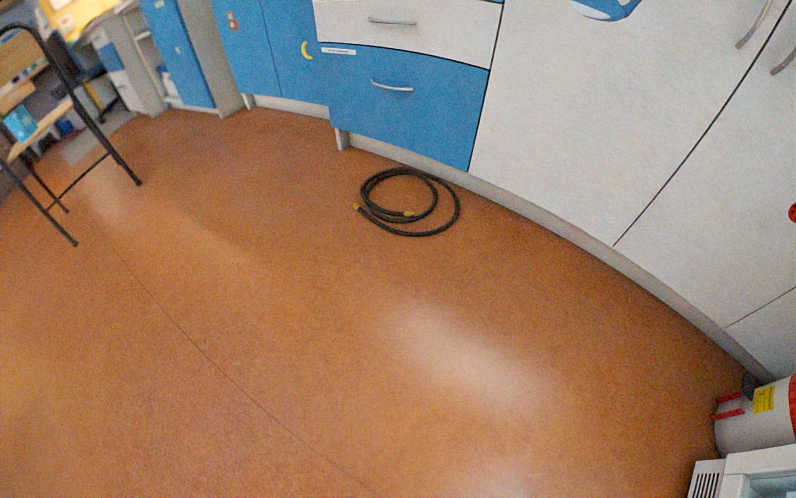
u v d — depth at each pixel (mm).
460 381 586
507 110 518
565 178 571
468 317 650
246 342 609
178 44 724
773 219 290
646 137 385
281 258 711
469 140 635
